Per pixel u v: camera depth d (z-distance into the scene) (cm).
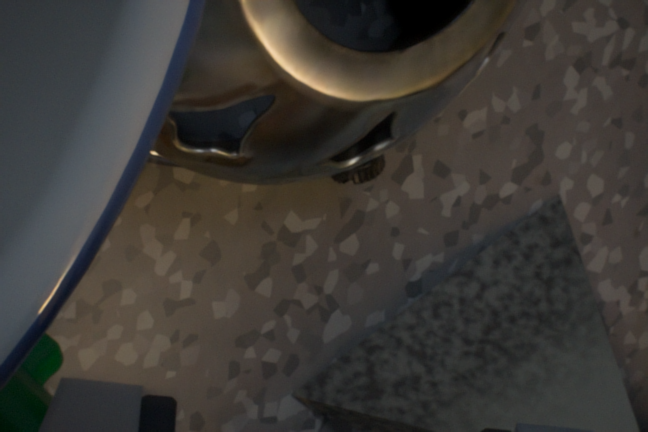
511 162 23.2
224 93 17.3
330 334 22.3
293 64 17.1
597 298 25.0
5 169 8.4
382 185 22.1
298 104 17.5
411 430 22.9
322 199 21.6
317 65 17.3
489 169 23.0
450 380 22.4
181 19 8.0
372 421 22.4
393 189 22.2
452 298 23.1
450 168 22.6
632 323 25.6
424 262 22.9
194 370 21.3
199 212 20.6
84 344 20.2
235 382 21.7
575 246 23.4
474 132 22.7
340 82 17.5
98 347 20.3
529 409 22.0
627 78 24.0
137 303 20.5
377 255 22.4
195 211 20.5
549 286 23.1
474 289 23.1
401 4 21.3
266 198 21.1
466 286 23.2
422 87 18.2
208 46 16.9
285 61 17.1
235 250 21.1
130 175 8.2
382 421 22.2
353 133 18.3
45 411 17.2
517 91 22.9
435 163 22.5
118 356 20.6
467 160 22.8
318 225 21.7
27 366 18.5
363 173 20.5
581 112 23.7
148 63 8.1
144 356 20.8
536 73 23.0
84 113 8.1
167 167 20.1
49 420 9.6
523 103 23.0
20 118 8.5
